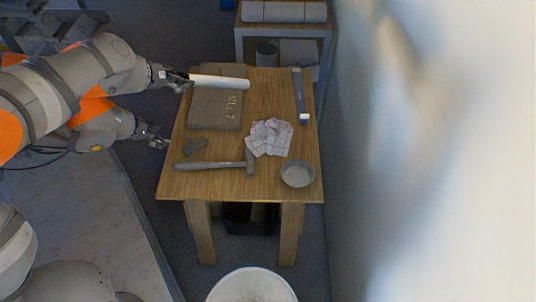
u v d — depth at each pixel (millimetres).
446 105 644
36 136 581
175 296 1592
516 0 464
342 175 1554
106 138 916
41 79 582
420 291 734
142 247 1150
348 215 1418
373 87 1111
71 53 641
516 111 459
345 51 1546
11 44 2470
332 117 1839
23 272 574
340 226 1569
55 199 1266
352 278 1323
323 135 2135
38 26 3169
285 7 1677
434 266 676
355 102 1345
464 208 577
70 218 1216
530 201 431
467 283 563
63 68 618
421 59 757
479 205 536
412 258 780
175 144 1397
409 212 803
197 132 1442
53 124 610
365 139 1192
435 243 674
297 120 1496
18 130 519
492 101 510
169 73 928
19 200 1261
